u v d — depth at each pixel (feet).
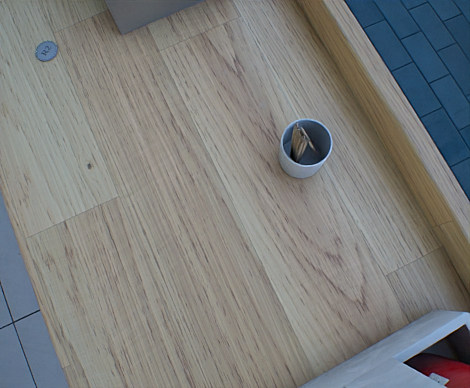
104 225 1.153
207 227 1.146
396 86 1.077
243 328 1.080
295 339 1.070
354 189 1.164
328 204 1.155
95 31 1.304
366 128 1.208
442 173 1.018
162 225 1.150
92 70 1.271
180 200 1.166
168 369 1.059
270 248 1.128
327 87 1.242
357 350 1.060
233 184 1.175
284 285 1.104
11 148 1.214
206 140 1.209
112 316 1.094
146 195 1.172
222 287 1.106
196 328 1.082
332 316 1.082
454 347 1.020
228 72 1.260
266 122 1.219
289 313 1.087
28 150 1.212
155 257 1.129
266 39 1.285
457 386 0.732
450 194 1.005
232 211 1.156
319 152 1.186
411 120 1.053
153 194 1.172
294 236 1.135
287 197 1.162
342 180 1.171
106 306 1.100
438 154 1.030
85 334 1.084
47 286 1.116
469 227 0.984
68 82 1.263
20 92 1.259
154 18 1.295
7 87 1.264
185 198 1.167
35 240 1.147
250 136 1.209
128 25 1.271
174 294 1.104
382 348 0.988
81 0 1.335
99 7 1.326
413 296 1.089
